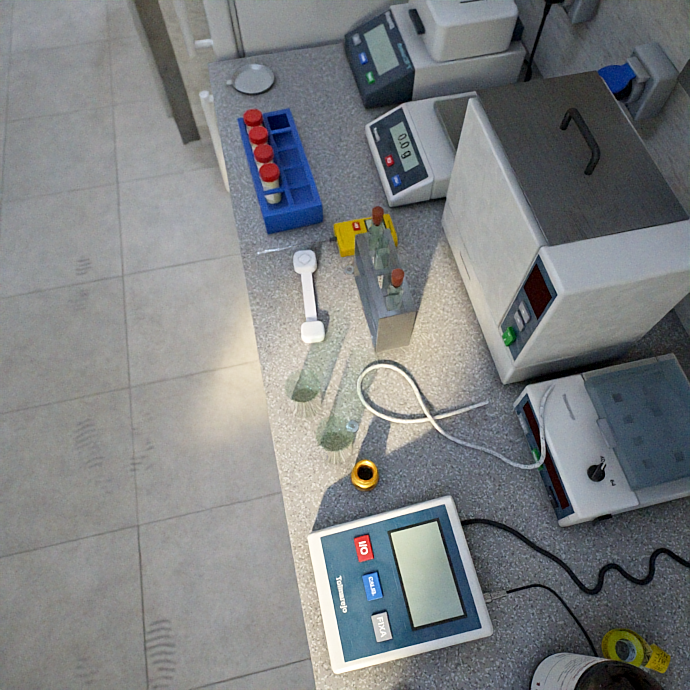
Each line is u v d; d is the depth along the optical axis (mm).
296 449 840
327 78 1202
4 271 2054
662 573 763
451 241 977
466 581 695
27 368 1881
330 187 1067
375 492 812
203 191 2222
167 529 1649
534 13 1198
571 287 633
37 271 2054
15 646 1515
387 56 1133
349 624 699
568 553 774
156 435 1777
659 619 738
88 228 2141
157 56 1968
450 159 1008
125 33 2652
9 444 1764
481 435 850
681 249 656
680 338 923
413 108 1066
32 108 2430
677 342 919
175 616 1547
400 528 733
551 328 711
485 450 834
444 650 722
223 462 1738
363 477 821
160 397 1834
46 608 1556
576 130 739
